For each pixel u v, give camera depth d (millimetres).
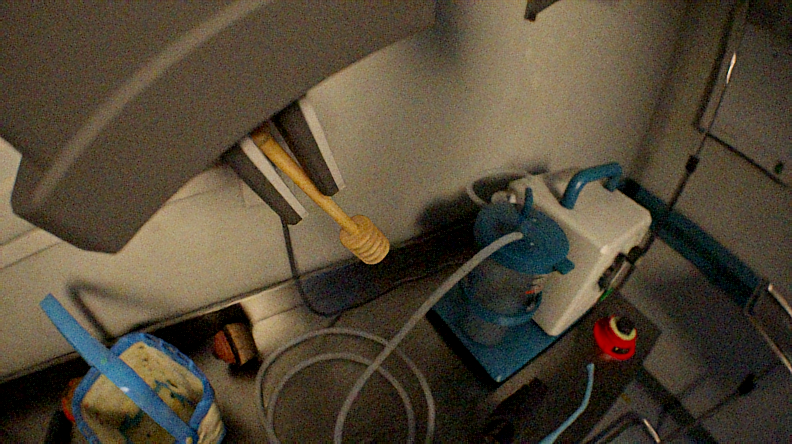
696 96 804
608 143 872
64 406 226
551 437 359
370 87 370
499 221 374
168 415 193
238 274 422
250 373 400
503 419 251
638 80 757
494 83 475
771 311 480
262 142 99
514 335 475
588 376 448
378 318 512
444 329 509
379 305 533
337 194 445
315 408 379
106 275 286
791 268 613
